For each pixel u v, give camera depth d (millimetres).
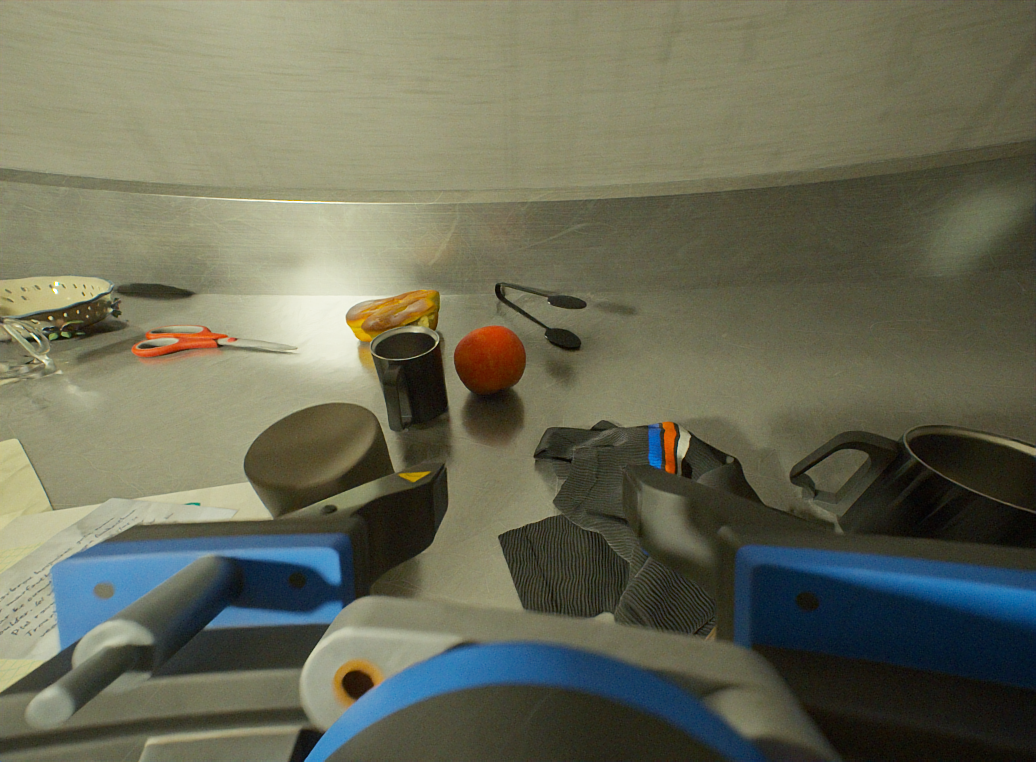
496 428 405
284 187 624
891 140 590
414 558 292
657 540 112
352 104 560
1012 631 57
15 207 637
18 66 566
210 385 481
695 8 506
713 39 522
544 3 501
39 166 629
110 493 355
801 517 318
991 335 526
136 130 593
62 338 575
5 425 432
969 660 59
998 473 277
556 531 303
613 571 276
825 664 58
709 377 471
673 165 598
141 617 53
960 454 284
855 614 59
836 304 614
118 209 629
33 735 60
